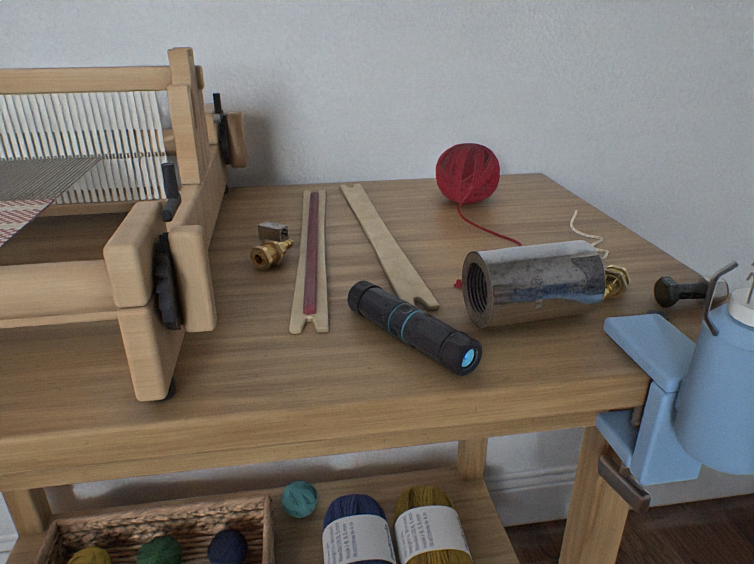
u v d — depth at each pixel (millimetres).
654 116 861
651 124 866
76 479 441
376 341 425
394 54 766
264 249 530
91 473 441
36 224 655
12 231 382
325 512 939
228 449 358
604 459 478
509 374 387
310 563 853
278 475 1046
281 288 505
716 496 1242
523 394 376
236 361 402
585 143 862
